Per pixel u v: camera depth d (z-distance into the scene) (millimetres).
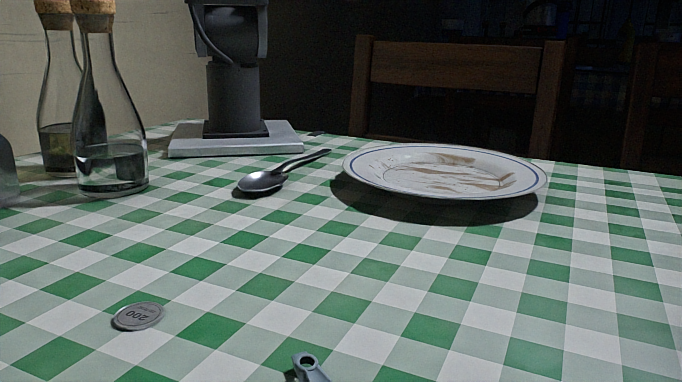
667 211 438
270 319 267
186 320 265
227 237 366
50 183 476
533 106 1591
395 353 242
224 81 600
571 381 225
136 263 325
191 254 339
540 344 251
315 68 1329
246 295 290
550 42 839
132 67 795
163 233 371
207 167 538
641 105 876
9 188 434
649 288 308
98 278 305
